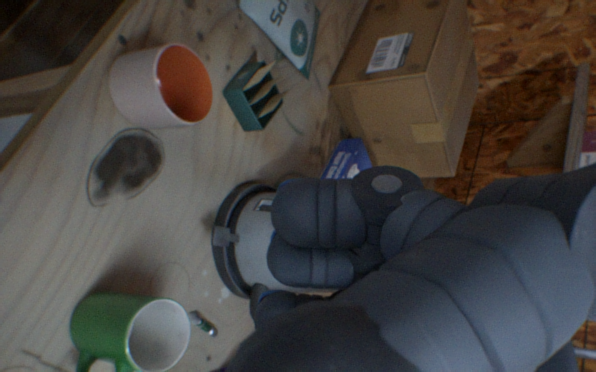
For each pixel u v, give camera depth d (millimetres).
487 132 1243
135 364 438
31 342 442
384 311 57
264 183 729
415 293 58
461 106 978
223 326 675
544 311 62
